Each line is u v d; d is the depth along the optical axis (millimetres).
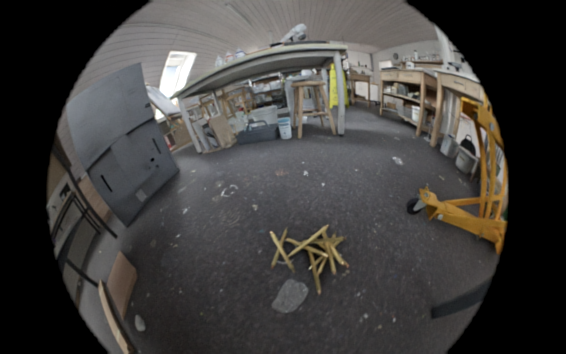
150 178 804
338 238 301
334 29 1432
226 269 350
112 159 429
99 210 646
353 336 153
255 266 349
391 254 276
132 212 653
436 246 210
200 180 801
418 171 492
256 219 481
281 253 356
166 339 137
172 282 311
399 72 705
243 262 363
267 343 181
